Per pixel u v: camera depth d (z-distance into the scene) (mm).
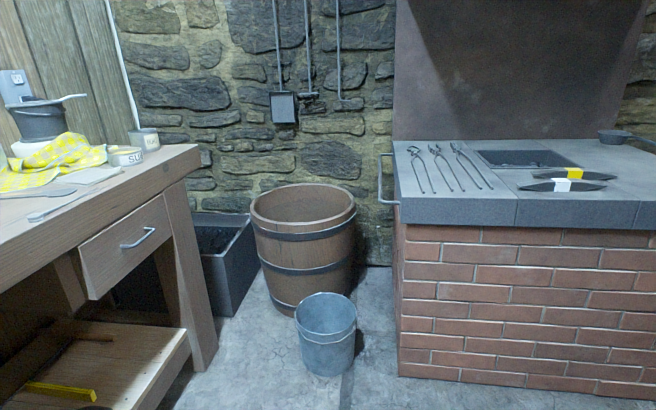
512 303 1125
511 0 1375
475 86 1514
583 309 1091
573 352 1155
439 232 1062
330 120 1735
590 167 1174
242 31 1639
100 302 1675
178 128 1893
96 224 823
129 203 932
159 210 1062
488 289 1112
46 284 776
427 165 1278
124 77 1866
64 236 738
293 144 1812
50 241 707
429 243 1083
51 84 1406
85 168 1006
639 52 1439
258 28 1623
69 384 1089
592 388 1202
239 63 1707
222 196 2013
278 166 1877
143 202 988
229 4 1608
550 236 1012
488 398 1224
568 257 1031
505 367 1221
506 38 1427
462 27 1436
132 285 1681
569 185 983
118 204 892
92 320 1408
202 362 1353
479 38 1442
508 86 1494
